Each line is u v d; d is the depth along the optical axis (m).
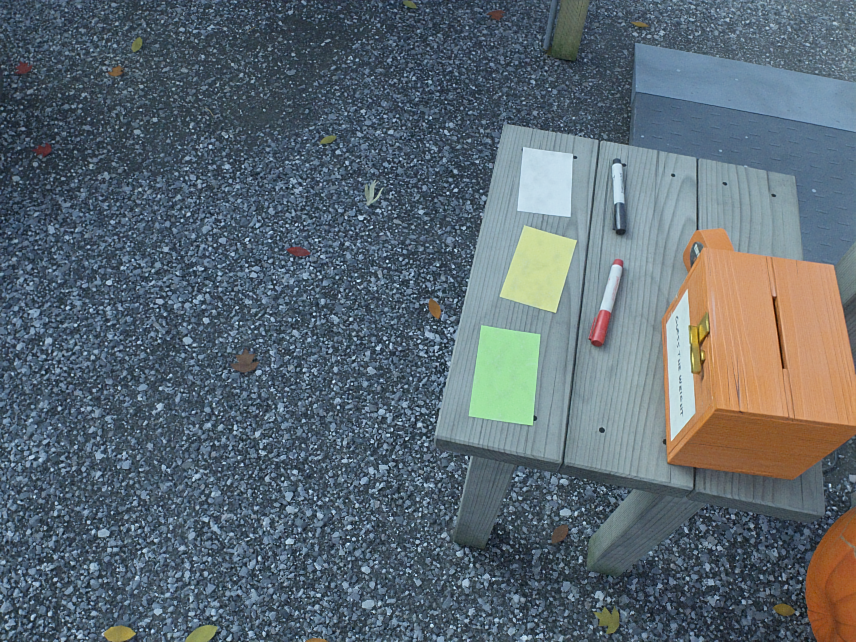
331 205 1.991
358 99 2.230
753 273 0.764
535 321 0.906
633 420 0.836
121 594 1.427
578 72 2.334
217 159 2.071
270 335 1.764
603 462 0.807
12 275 1.838
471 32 2.429
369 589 1.450
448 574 1.468
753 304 0.742
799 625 1.431
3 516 1.502
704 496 0.803
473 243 1.937
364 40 2.384
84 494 1.531
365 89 2.250
